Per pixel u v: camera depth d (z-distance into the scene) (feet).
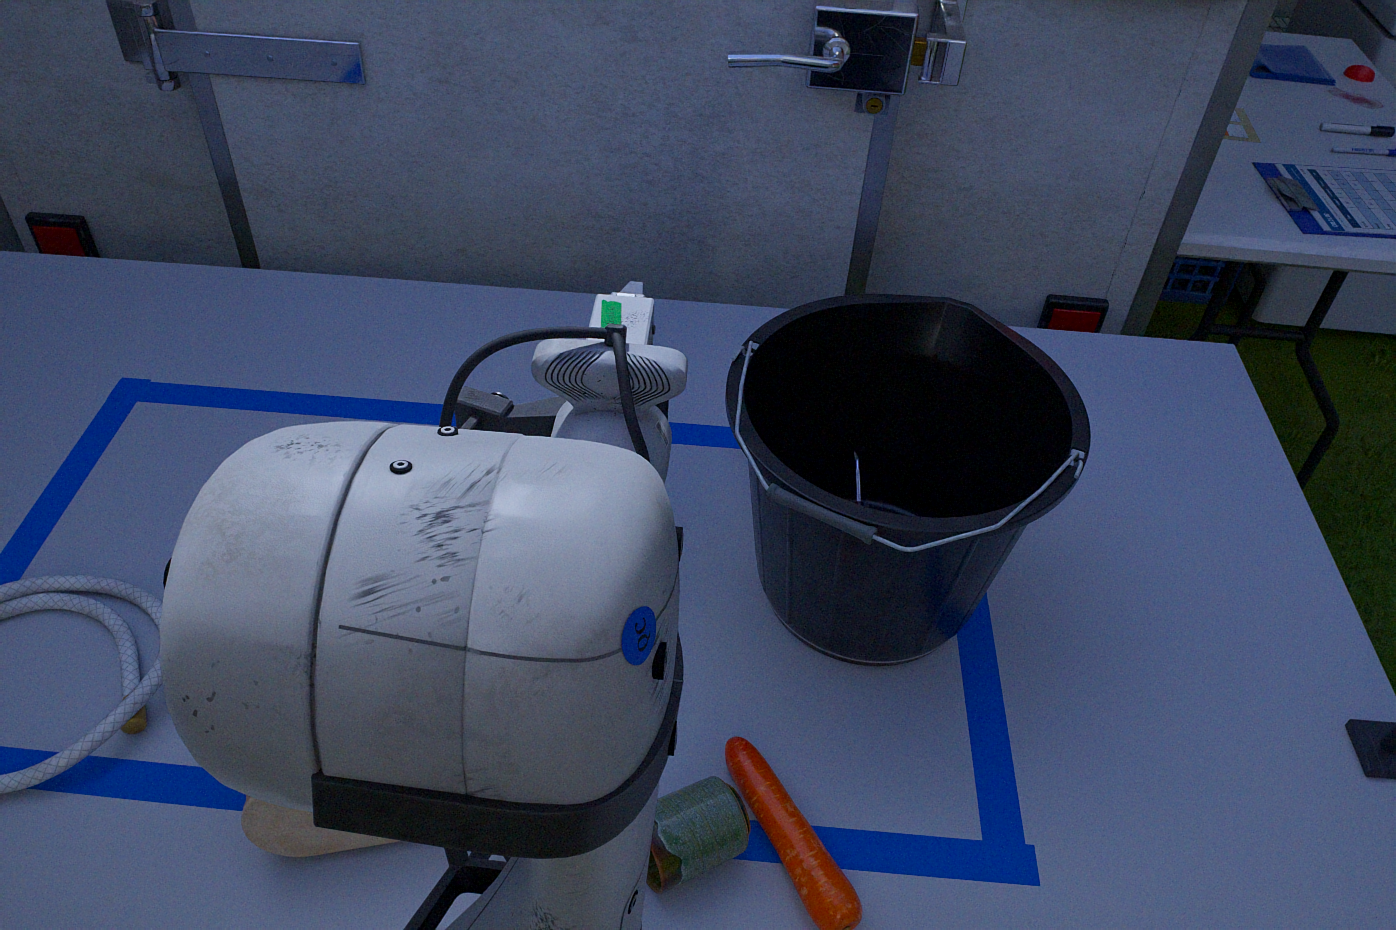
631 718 0.745
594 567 0.718
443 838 0.745
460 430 0.838
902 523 2.918
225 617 0.704
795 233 5.329
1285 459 4.477
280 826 2.947
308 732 0.715
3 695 3.417
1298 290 8.921
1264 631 3.818
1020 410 3.555
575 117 5.003
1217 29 4.757
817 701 3.536
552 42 4.766
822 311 3.610
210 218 5.895
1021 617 3.821
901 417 3.898
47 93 5.450
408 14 4.731
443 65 4.881
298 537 0.719
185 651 0.709
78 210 5.928
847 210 5.217
